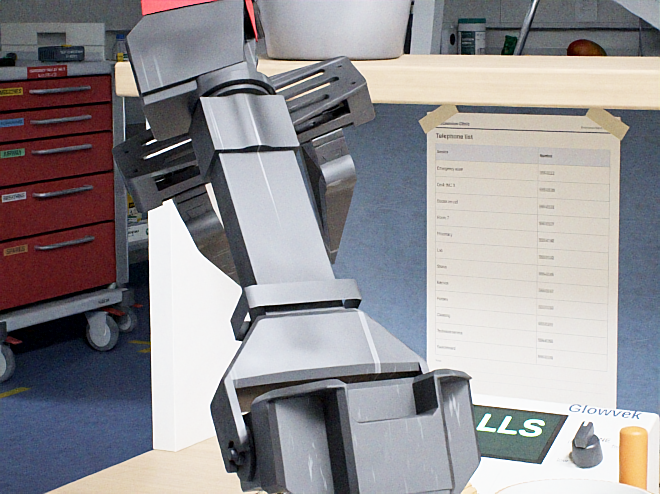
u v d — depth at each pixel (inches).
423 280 65.89
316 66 41.07
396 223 66.15
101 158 225.29
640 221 61.52
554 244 63.15
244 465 30.81
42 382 212.44
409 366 32.47
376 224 66.57
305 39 60.59
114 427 189.88
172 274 62.06
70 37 230.26
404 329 66.54
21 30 233.99
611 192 61.88
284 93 40.41
